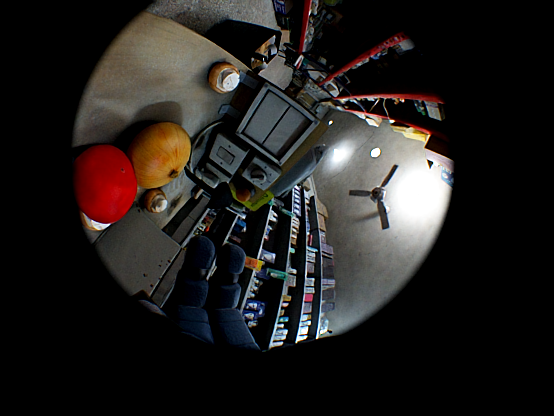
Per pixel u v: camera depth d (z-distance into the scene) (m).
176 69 0.075
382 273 0.551
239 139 0.276
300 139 0.225
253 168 0.285
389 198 1.277
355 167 2.663
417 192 0.728
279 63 2.211
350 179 2.620
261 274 0.867
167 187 0.198
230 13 0.420
